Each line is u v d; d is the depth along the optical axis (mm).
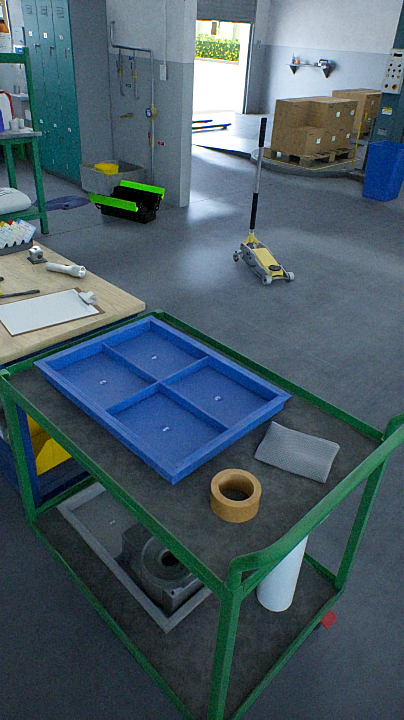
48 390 1392
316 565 1654
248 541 1015
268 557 791
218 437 1191
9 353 1502
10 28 6584
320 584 1605
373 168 6030
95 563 1625
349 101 7267
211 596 1551
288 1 10646
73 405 1343
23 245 2147
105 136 5821
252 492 1087
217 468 1178
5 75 7084
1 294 1797
